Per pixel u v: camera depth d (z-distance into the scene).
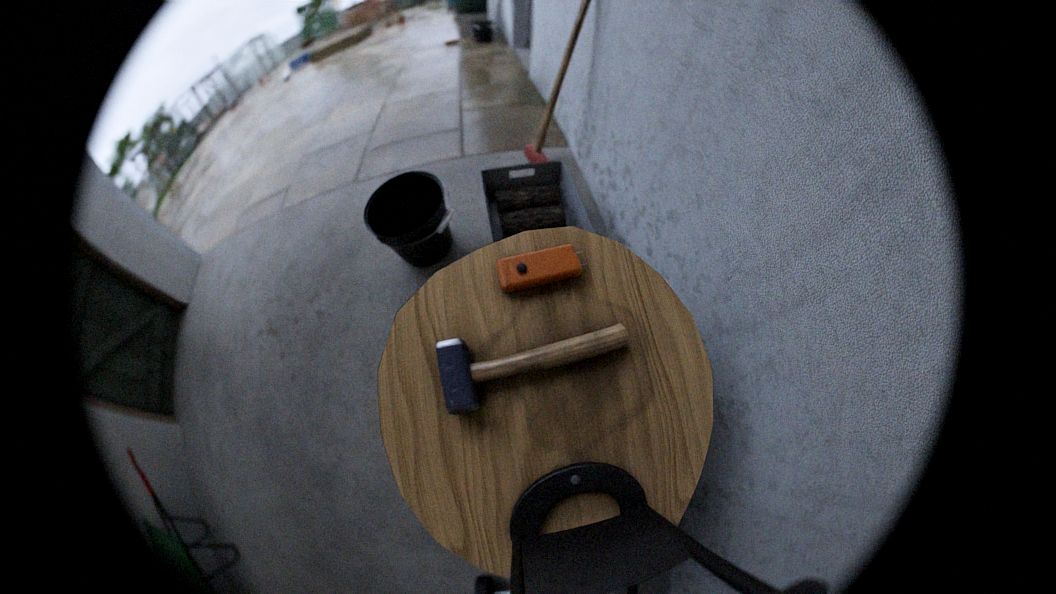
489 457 0.293
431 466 0.285
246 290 0.887
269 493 0.513
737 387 0.379
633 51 0.461
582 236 0.420
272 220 1.060
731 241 0.380
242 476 0.511
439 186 0.763
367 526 0.537
